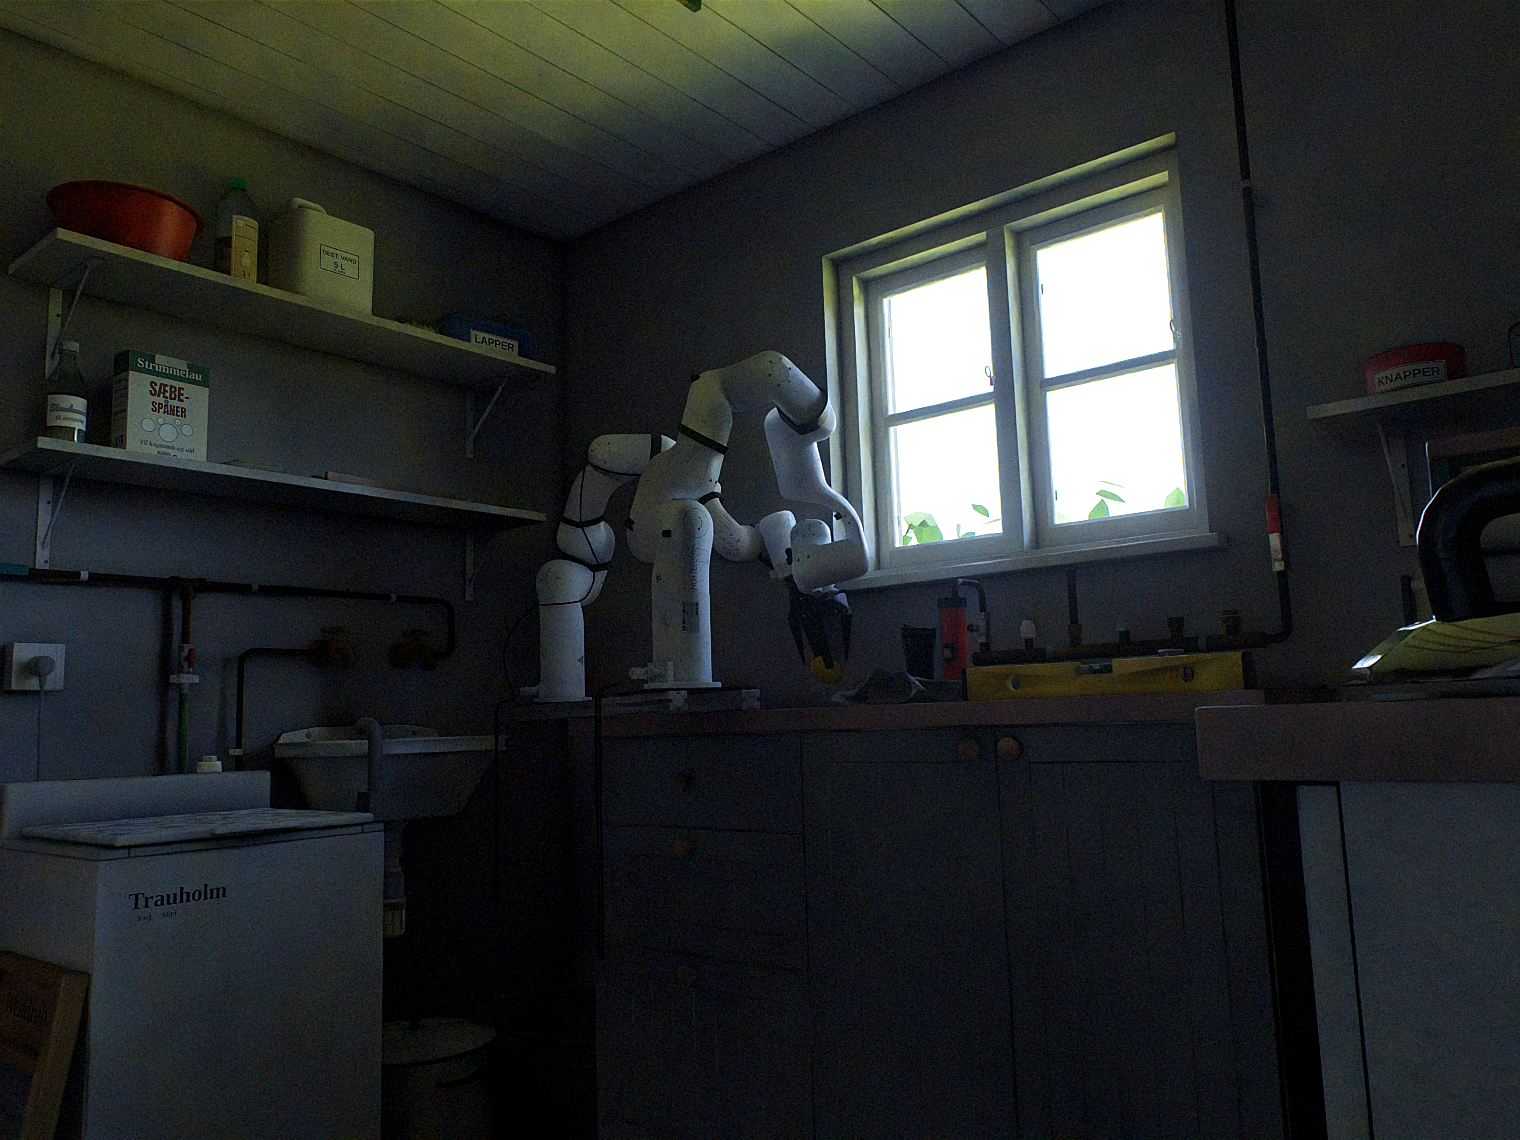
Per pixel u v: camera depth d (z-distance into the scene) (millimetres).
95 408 2195
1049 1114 1524
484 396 2916
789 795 1847
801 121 2571
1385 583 1794
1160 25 2106
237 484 2259
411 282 2783
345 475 2382
